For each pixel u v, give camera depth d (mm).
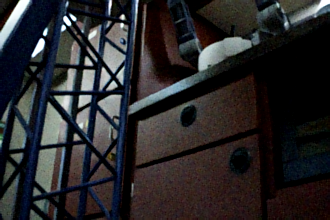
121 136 444
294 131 878
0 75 343
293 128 883
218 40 1831
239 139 948
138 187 1170
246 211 860
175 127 1138
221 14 1744
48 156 3045
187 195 1011
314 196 751
